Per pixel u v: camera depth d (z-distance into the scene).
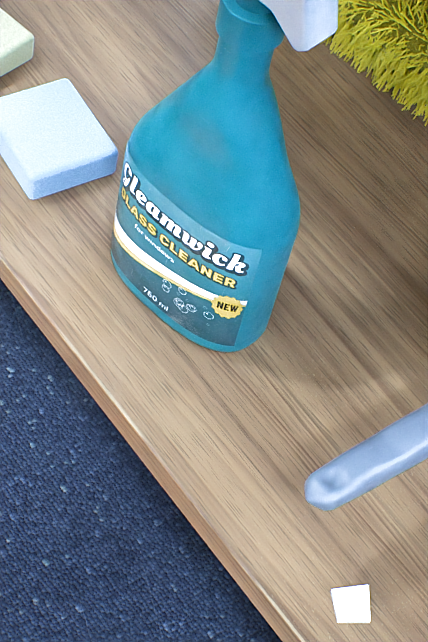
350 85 0.964
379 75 0.948
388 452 0.708
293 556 0.748
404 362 0.834
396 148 0.936
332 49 0.982
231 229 0.731
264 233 0.731
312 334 0.836
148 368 0.803
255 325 0.799
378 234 0.889
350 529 0.763
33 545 0.981
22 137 0.860
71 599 0.963
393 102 0.961
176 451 0.775
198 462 0.773
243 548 0.747
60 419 1.044
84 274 0.835
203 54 0.959
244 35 0.656
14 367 1.064
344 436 0.797
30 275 0.828
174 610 0.970
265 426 0.793
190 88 0.707
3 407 1.042
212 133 0.704
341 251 0.876
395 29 0.921
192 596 0.978
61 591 0.965
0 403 1.044
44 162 0.851
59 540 0.987
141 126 0.751
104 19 0.964
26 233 0.846
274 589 0.736
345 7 0.949
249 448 0.783
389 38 0.929
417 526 0.771
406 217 0.901
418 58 0.916
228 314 0.782
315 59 0.973
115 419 0.795
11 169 0.866
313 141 0.927
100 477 1.021
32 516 0.994
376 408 0.812
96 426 1.045
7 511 0.993
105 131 0.904
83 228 0.855
